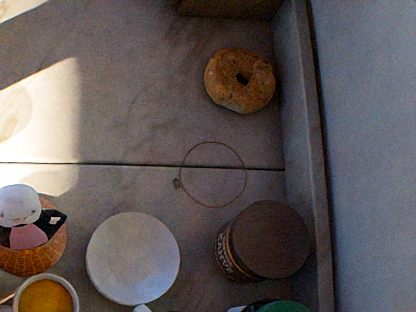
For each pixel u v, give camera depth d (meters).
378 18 0.412
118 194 0.553
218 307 0.537
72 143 0.561
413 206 0.377
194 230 0.548
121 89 0.570
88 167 0.557
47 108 0.566
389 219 0.408
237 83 0.546
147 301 0.505
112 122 0.565
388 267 0.409
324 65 0.509
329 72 0.499
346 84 0.469
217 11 0.570
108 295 0.506
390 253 0.406
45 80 0.571
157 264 0.524
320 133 0.502
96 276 0.512
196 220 0.550
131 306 0.536
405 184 0.387
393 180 0.402
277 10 0.560
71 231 0.547
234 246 0.470
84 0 0.586
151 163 0.560
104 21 0.583
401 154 0.391
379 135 0.420
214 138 0.563
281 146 0.563
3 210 0.402
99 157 0.559
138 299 0.508
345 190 0.475
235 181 0.556
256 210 0.474
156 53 0.577
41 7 0.585
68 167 0.557
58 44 0.578
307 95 0.508
